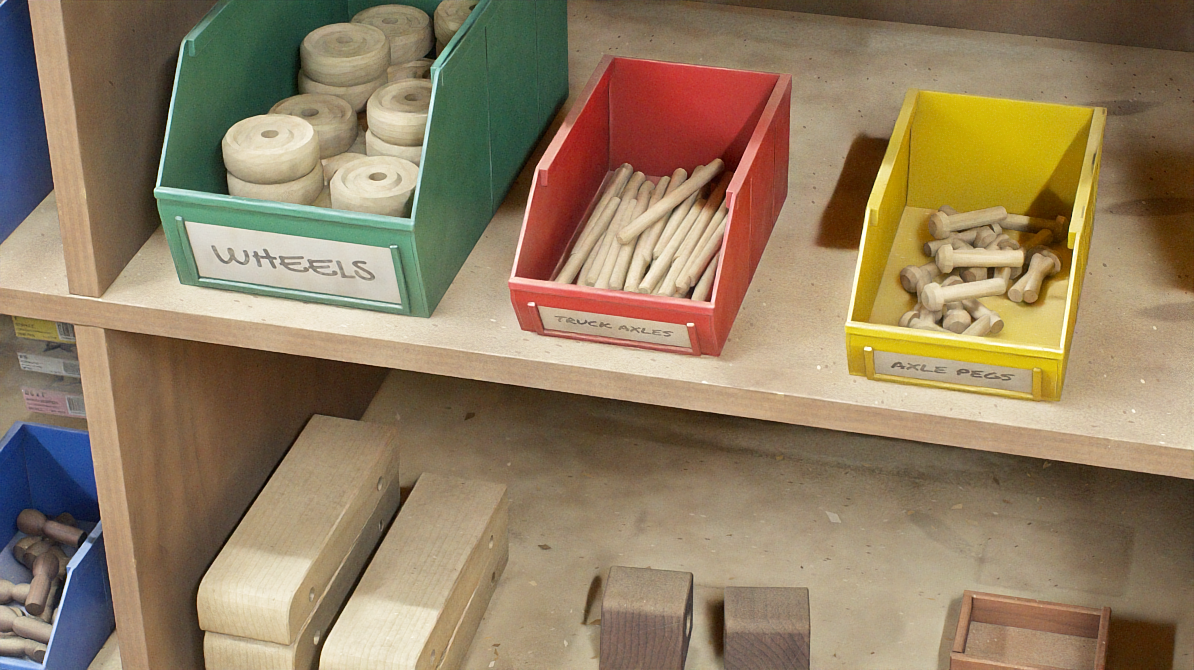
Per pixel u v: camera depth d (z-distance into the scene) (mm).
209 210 1324
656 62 1421
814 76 1573
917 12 1629
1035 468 1757
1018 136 1387
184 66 1336
